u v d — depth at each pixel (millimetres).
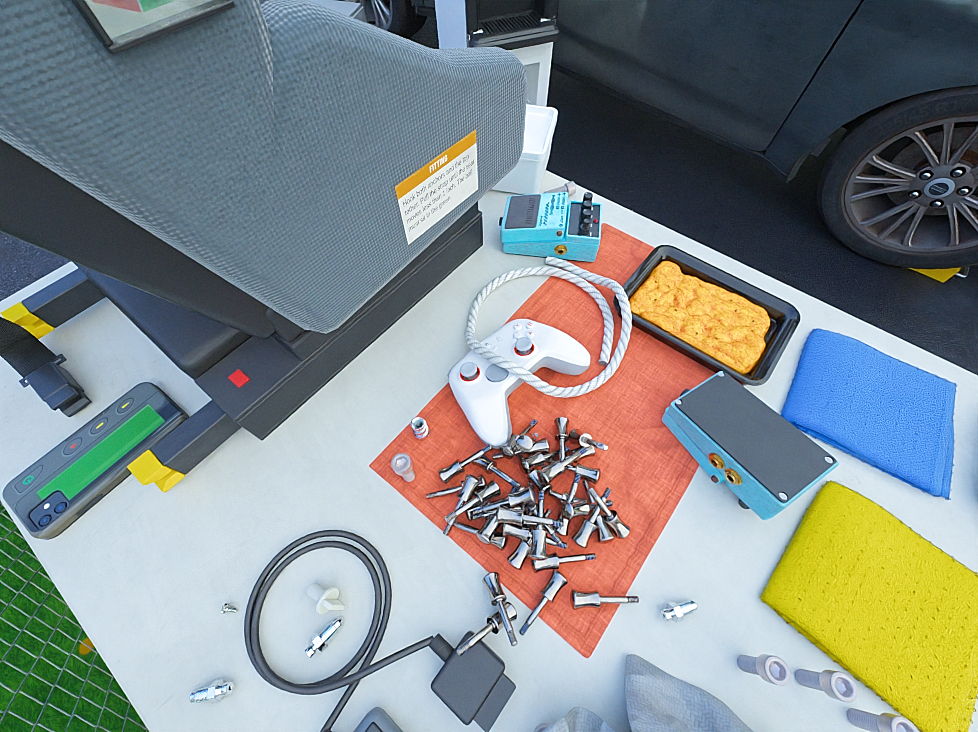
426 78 295
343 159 277
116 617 355
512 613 343
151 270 268
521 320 473
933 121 1174
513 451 398
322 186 276
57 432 439
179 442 387
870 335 497
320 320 346
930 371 472
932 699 318
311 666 338
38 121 162
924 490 403
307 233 287
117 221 240
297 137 245
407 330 502
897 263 1496
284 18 218
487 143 390
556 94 2137
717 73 1428
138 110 183
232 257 255
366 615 355
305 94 235
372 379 469
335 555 379
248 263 264
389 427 440
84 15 152
